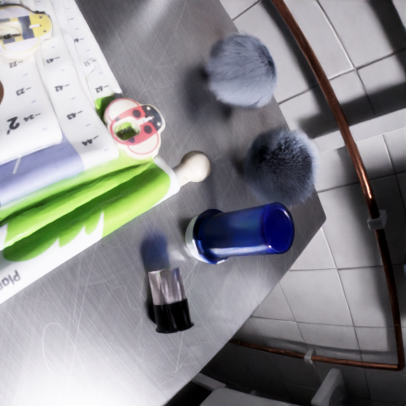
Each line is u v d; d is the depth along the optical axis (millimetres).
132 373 195
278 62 392
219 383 790
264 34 381
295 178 255
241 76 253
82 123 189
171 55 267
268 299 670
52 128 164
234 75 253
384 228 394
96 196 185
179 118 261
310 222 365
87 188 179
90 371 177
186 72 275
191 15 296
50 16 181
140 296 212
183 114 265
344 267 480
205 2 316
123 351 195
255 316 745
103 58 207
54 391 157
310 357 612
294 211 346
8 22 152
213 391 750
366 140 358
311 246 512
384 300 443
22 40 158
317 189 452
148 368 204
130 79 235
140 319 208
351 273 474
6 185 146
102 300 194
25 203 158
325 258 501
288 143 247
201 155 225
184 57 277
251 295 281
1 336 145
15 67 162
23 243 150
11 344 148
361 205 408
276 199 272
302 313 610
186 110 267
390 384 505
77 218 169
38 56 174
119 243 209
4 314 150
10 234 145
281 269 315
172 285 202
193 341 233
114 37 230
